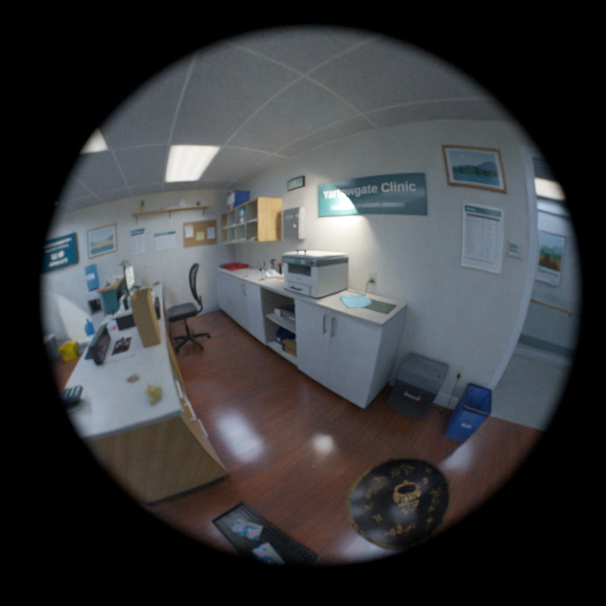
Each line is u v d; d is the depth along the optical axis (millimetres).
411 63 277
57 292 886
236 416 1245
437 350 1243
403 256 1335
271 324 2223
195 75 319
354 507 515
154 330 803
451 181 876
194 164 1571
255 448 973
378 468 775
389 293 1493
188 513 326
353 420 1250
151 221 2187
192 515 324
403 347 1477
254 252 2967
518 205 541
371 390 1252
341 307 1297
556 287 865
